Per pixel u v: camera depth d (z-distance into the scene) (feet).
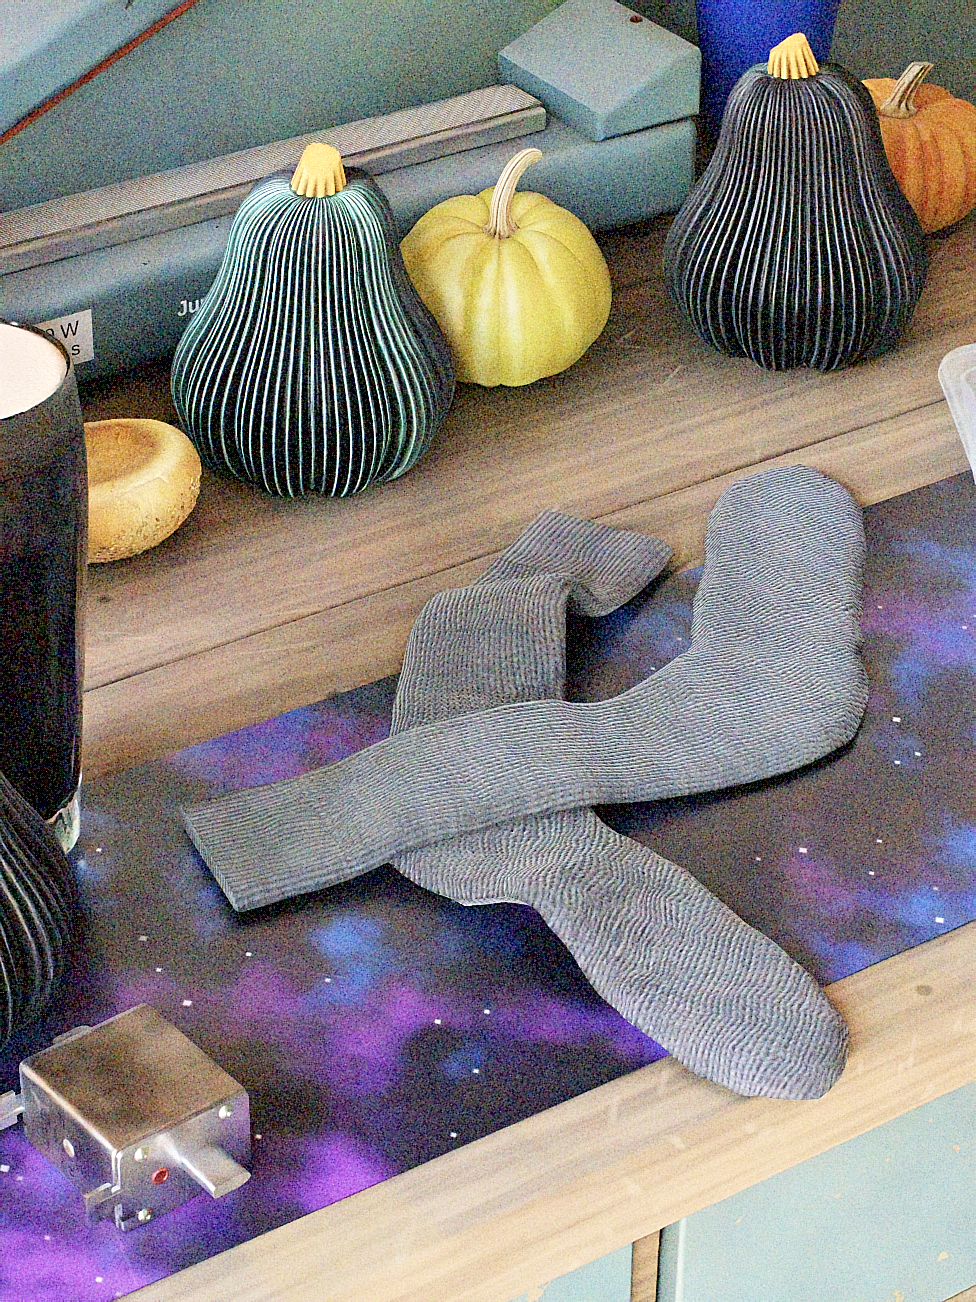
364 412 4.012
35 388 3.160
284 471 4.047
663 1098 3.161
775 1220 3.442
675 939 3.317
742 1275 3.455
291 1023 3.241
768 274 4.286
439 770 3.508
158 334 4.290
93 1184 2.997
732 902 3.414
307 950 3.337
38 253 4.228
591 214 4.622
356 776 3.525
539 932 3.367
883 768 3.620
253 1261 2.966
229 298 4.012
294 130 4.784
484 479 4.141
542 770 3.514
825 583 3.888
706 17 4.880
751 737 3.615
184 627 3.844
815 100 4.237
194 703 3.713
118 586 3.917
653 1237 3.372
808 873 3.458
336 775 3.534
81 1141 2.984
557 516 4.015
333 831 3.453
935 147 4.626
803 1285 3.530
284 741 3.646
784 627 3.806
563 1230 3.087
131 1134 2.957
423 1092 3.157
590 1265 3.294
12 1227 2.993
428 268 4.230
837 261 4.282
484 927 3.373
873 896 3.426
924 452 4.215
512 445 4.214
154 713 3.695
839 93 4.249
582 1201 3.083
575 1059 3.201
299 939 3.352
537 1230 3.065
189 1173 2.990
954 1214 3.634
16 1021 3.152
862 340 4.338
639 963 3.284
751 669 3.730
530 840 3.451
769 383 4.363
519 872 3.370
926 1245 3.631
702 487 4.132
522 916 3.389
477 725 3.574
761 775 3.584
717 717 3.634
